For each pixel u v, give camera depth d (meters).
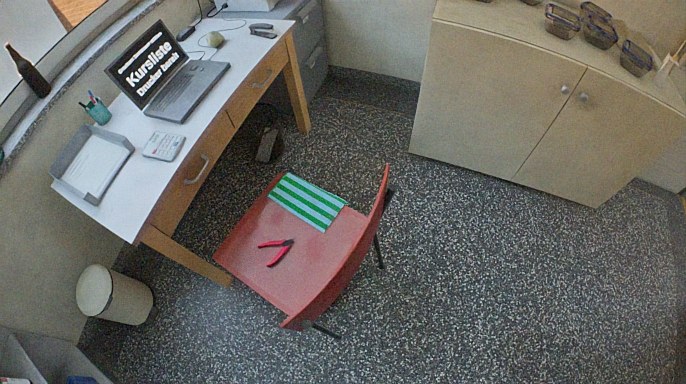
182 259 0.959
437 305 1.256
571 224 1.391
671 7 0.698
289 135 1.810
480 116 1.190
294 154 1.732
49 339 0.888
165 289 1.346
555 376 1.011
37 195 0.829
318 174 1.651
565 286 1.226
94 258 1.187
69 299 1.038
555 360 1.051
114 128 0.937
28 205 0.790
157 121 0.926
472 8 0.955
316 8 1.535
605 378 0.944
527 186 1.534
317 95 1.981
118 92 1.123
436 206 1.510
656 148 0.846
